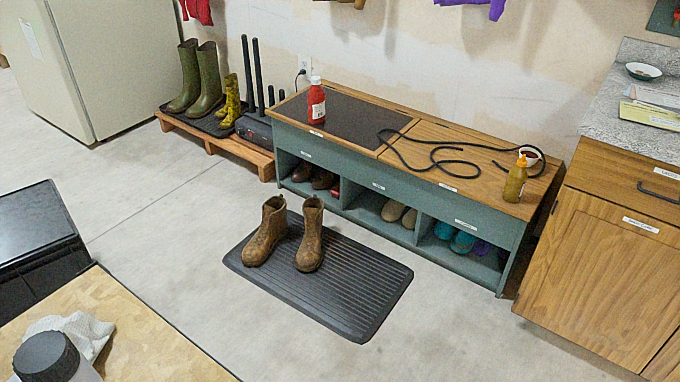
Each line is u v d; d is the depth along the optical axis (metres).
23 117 2.868
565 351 1.612
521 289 1.541
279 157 2.212
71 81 2.322
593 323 1.428
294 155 2.313
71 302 0.668
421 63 1.919
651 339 1.331
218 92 2.694
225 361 1.561
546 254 1.408
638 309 1.304
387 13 1.894
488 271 1.836
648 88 1.284
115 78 2.522
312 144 1.993
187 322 1.683
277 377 1.519
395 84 2.054
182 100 2.662
